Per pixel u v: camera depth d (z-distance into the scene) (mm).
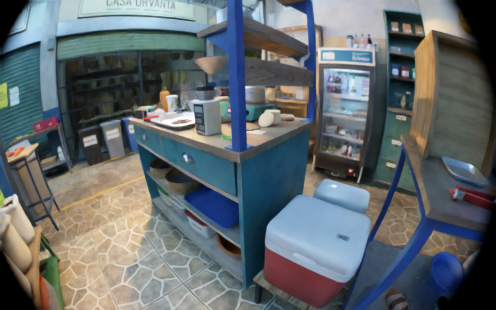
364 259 660
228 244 1033
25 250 330
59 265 656
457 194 157
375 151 1975
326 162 1916
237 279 873
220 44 424
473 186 166
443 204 168
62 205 1323
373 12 1385
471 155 227
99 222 1221
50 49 1451
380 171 1559
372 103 1380
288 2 688
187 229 1156
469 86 191
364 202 664
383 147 1485
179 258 1007
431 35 223
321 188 810
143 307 621
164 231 1239
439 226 165
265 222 734
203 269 938
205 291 788
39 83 1556
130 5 2317
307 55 743
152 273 862
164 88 1310
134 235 1156
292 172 827
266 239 514
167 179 1192
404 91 1479
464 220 117
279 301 715
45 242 614
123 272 817
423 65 344
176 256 1021
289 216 537
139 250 1024
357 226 449
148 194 1720
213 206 973
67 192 1580
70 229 1039
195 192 1052
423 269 444
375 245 722
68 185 1740
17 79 1132
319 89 1715
